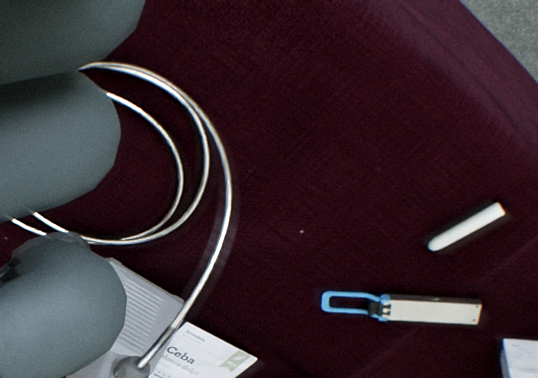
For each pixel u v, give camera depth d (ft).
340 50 1.422
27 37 0.183
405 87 1.435
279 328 1.937
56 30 0.184
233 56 1.492
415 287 1.750
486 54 1.838
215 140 1.449
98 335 0.288
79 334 0.283
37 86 0.241
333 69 1.454
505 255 1.622
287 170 1.639
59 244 0.289
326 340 1.925
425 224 1.633
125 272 1.901
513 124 1.505
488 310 1.734
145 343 1.804
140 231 1.845
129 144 1.693
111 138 0.254
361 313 1.842
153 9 1.464
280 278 1.835
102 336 0.289
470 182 1.532
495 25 3.261
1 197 0.249
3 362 0.279
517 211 1.542
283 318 1.913
